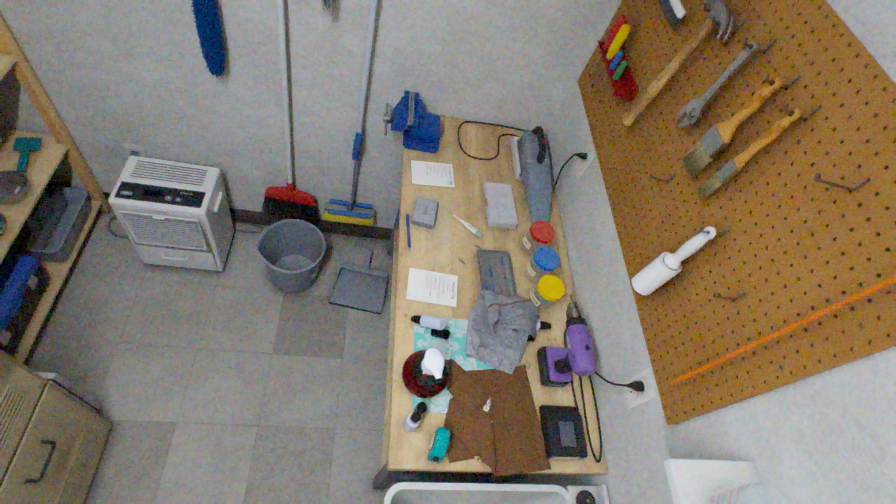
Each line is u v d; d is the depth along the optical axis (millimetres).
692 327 950
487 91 1713
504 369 1275
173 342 1978
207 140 1900
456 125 1773
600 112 1421
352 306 2254
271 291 2200
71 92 1697
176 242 1951
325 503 1795
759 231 821
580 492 1185
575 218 1548
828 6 744
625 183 1245
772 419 780
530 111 1793
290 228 2169
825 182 658
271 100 1736
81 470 1556
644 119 1195
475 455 1144
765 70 848
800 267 739
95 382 1831
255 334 2076
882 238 630
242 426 1869
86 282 2025
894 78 660
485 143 1757
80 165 1942
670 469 762
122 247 2146
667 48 1136
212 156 1977
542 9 1456
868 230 649
